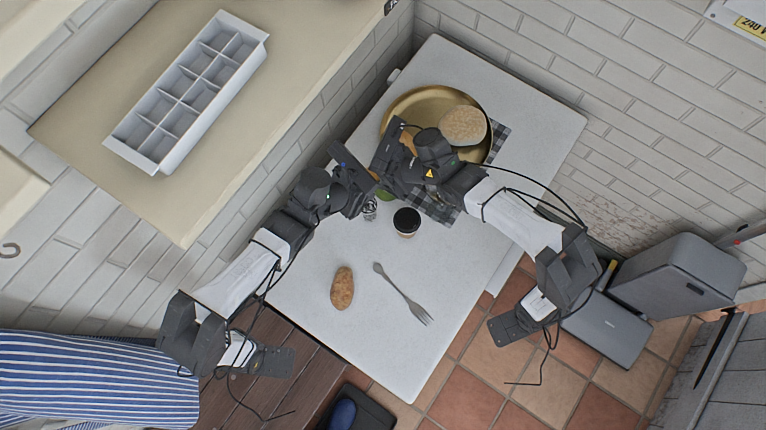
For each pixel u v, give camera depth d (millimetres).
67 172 701
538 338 2004
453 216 1274
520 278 2082
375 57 1436
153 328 1184
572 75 1322
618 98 1291
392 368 1155
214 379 1514
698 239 1454
